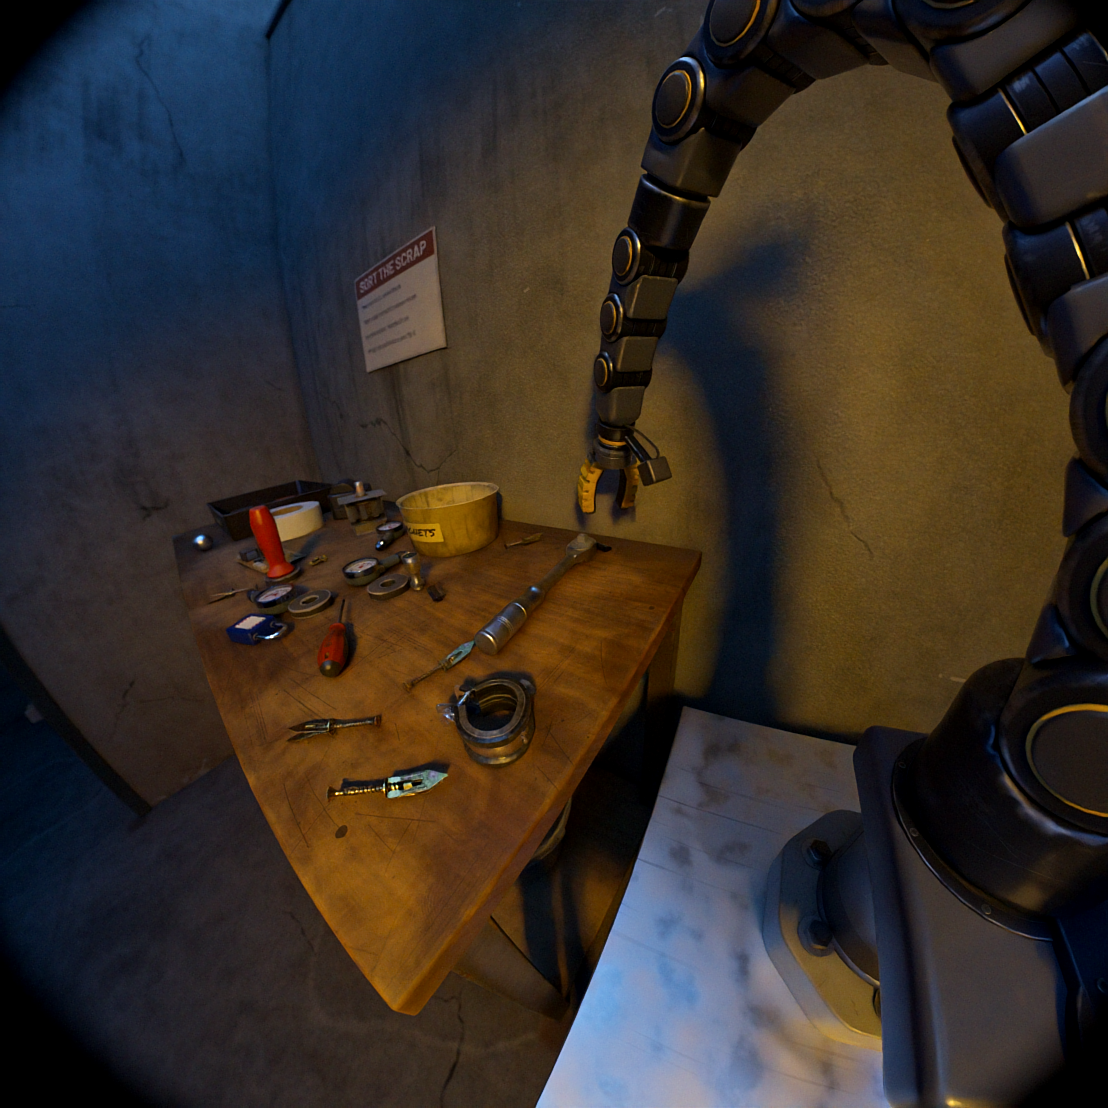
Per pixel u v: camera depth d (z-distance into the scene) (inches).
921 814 4.47
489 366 22.85
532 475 24.19
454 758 7.95
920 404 11.63
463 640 12.72
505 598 15.58
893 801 5.07
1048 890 2.37
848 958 5.24
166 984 13.15
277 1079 10.24
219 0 16.23
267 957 17.65
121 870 19.97
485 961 6.62
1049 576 10.29
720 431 16.67
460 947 4.50
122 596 26.49
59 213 15.08
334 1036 13.73
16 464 17.29
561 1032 15.63
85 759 21.92
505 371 22.29
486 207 18.48
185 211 24.33
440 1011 16.52
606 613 14.03
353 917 4.43
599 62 12.02
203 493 33.18
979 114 2.22
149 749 28.10
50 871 16.61
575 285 17.71
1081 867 2.11
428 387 26.87
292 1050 12.18
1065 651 2.85
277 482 40.80
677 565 17.75
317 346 35.12
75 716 21.84
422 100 17.38
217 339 31.32
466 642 12.60
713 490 17.91
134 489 26.85
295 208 29.49
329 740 8.24
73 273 17.86
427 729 8.81
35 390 17.69
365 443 35.44
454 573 18.29
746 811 10.93
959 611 12.94
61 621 21.35
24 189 11.94
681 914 8.06
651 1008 5.87
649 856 9.87
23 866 15.56
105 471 24.22
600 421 15.64
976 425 10.64
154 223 22.32
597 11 10.74
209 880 22.18
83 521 22.91
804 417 14.38
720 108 5.26
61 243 16.15
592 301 17.59
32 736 30.75
